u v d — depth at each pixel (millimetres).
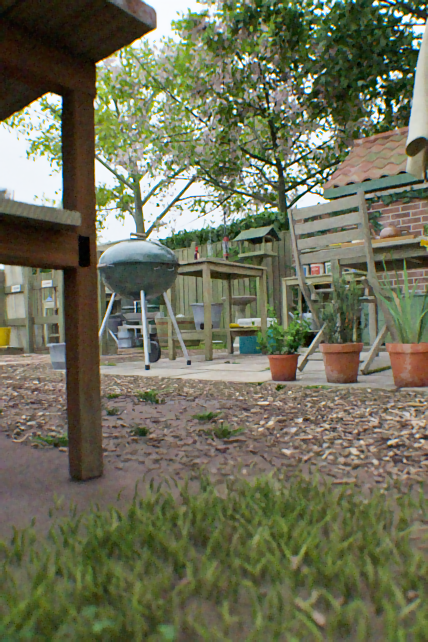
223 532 564
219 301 6993
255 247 6601
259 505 647
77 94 816
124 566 511
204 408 1528
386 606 377
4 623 370
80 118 820
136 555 536
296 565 475
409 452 917
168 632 342
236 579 435
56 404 1692
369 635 377
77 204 811
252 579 468
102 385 2197
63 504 695
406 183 5574
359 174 6071
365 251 2356
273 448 970
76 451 813
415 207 5221
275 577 451
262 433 1164
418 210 5201
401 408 1403
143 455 939
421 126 2823
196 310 3972
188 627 382
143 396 1723
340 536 570
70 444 824
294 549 512
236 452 940
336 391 1830
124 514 653
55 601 442
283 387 1881
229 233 7128
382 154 6277
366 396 1642
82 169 821
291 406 1492
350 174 6226
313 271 5782
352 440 1021
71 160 817
